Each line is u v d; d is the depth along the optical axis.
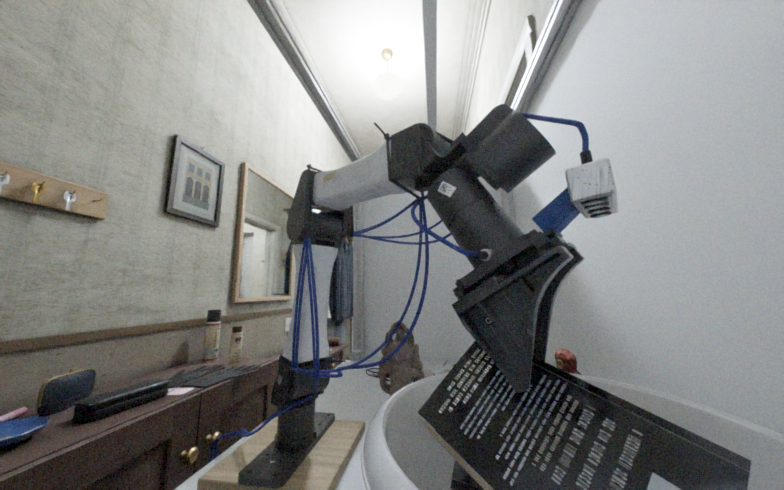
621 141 0.474
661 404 0.307
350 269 2.342
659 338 0.416
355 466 0.416
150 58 0.932
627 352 0.488
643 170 0.428
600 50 0.516
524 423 0.197
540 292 0.193
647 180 0.422
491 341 0.228
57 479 0.426
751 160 0.284
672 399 0.299
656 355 0.423
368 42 1.953
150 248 0.898
